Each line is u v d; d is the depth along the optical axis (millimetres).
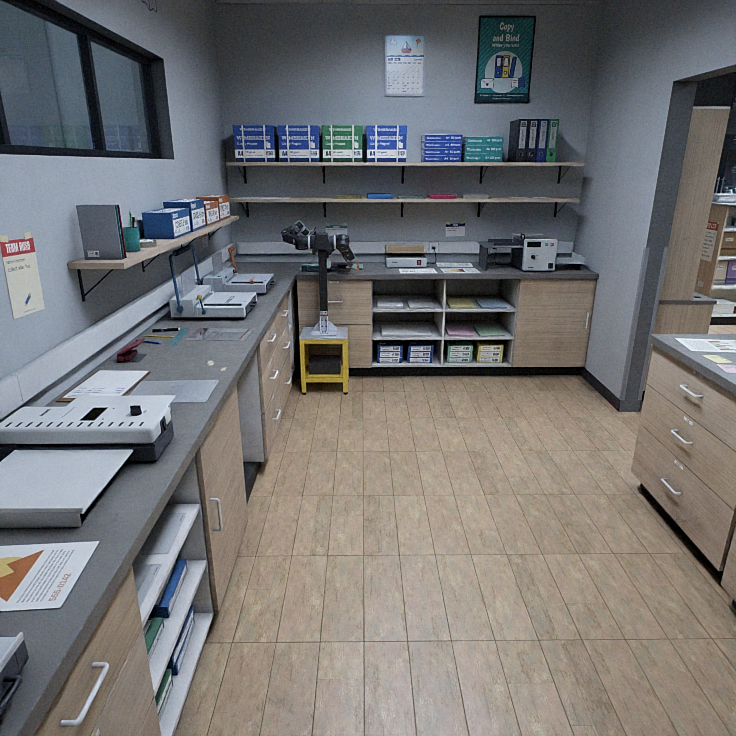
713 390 2429
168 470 1613
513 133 4596
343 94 4631
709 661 2085
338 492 3162
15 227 1881
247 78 4584
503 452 3603
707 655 2111
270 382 3403
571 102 4671
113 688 1255
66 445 1638
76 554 1262
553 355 4789
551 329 4711
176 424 1899
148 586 1596
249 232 4997
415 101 4655
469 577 2510
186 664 1930
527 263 4577
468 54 4543
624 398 4163
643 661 2086
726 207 6015
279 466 3435
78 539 1315
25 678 959
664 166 3619
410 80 4596
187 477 1953
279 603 2361
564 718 1870
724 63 2964
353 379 4831
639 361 4068
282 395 3909
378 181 4864
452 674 2032
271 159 4527
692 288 4064
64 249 2190
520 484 3242
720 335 2894
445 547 2707
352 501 3077
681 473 2676
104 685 1211
